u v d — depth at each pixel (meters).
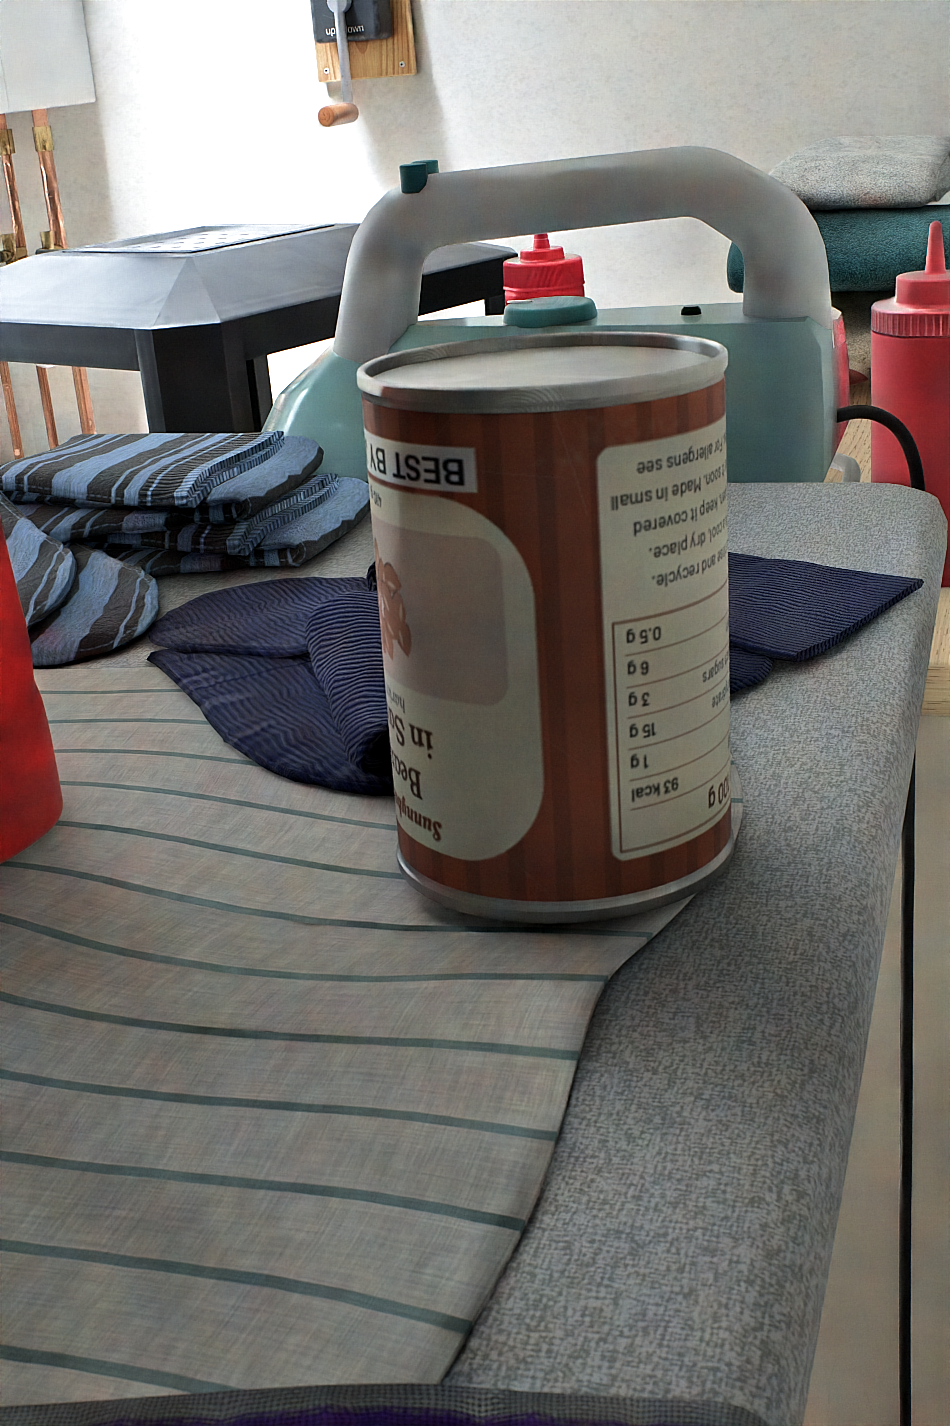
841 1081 0.310
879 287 1.567
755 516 0.643
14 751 0.404
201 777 0.449
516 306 0.754
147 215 2.518
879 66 2.154
